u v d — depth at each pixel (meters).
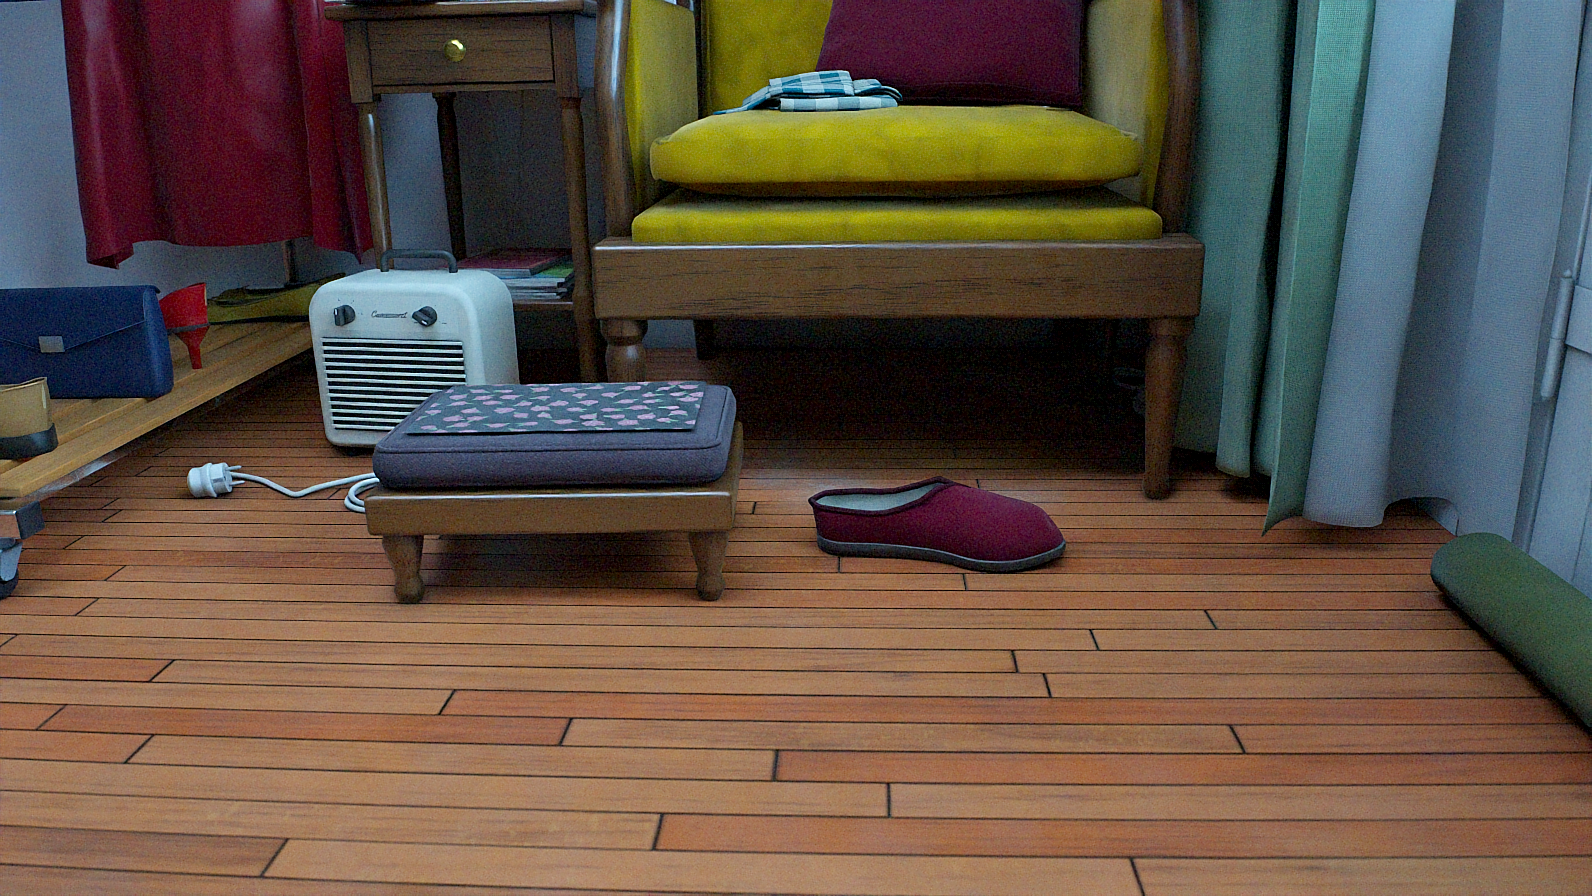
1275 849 0.735
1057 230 1.258
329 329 1.477
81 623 1.068
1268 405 1.288
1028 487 1.388
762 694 0.936
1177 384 1.293
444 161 1.938
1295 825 0.758
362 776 0.830
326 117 1.759
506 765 0.842
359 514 1.332
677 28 1.615
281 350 1.701
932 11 1.572
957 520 1.162
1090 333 2.068
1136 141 1.242
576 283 1.668
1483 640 0.997
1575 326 1.033
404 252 1.516
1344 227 1.130
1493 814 0.762
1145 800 0.790
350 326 1.470
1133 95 1.384
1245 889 0.700
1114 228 1.254
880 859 0.736
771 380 1.884
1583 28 1.012
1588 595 1.018
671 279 1.275
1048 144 1.232
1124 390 1.796
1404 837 0.742
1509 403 1.080
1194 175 1.319
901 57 1.573
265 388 1.889
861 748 0.858
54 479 1.187
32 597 1.124
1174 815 0.773
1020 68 1.527
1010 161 1.238
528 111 2.011
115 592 1.133
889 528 1.180
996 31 1.532
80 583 1.155
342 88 1.772
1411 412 1.258
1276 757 0.835
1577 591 0.939
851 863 0.732
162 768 0.839
